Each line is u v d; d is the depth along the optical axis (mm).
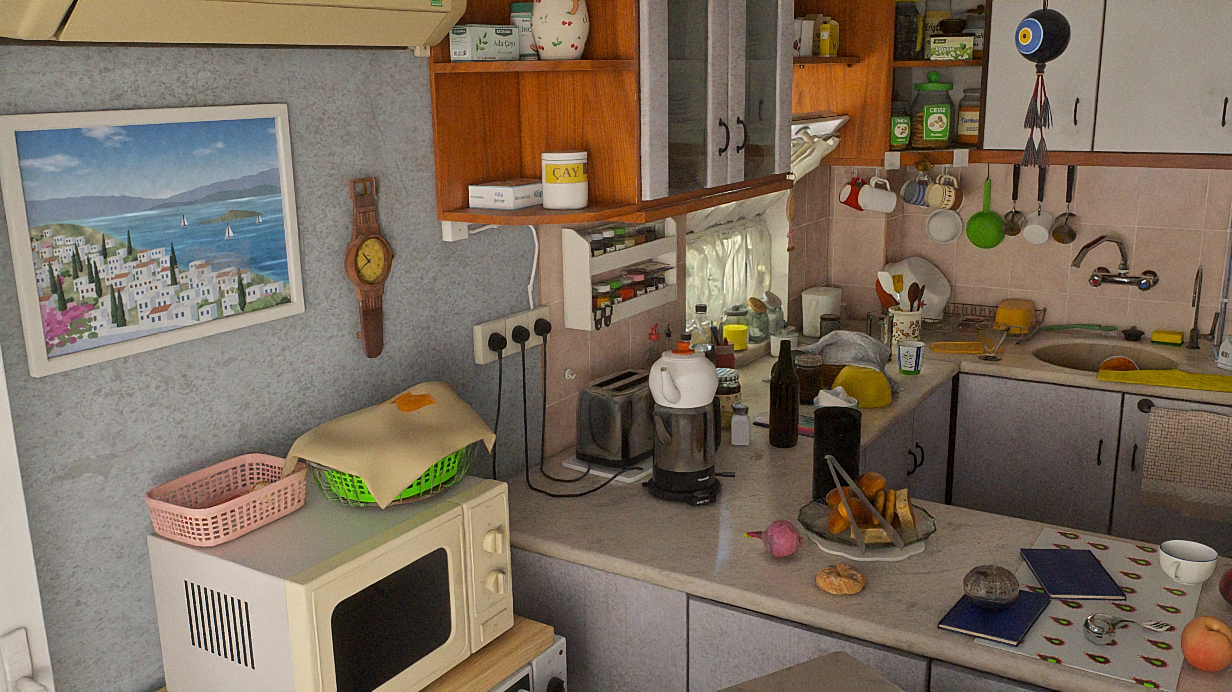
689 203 2476
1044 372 3380
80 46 1560
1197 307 3592
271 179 1879
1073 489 3436
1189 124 3272
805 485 2490
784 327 3820
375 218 2070
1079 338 3784
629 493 2463
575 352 2752
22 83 1511
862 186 3868
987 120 3579
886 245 3999
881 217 3984
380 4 1809
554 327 2661
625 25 2244
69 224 1583
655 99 2298
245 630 1592
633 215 2332
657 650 2131
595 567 2158
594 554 2159
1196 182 3586
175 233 1733
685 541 2205
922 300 3882
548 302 2628
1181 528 3289
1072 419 3391
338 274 2046
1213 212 3579
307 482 1885
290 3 1664
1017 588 1859
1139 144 3356
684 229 3156
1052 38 1790
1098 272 3772
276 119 1867
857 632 1873
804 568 2076
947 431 3564
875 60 3488
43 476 1603
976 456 3580
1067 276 3864
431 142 2218
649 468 2581
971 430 3570
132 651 1765
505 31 2219
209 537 1650
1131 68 3323
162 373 1752
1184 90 3260
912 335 3701
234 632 1606
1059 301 3897
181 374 1782
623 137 2304
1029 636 1808
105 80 1612
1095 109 3415
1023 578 2013
